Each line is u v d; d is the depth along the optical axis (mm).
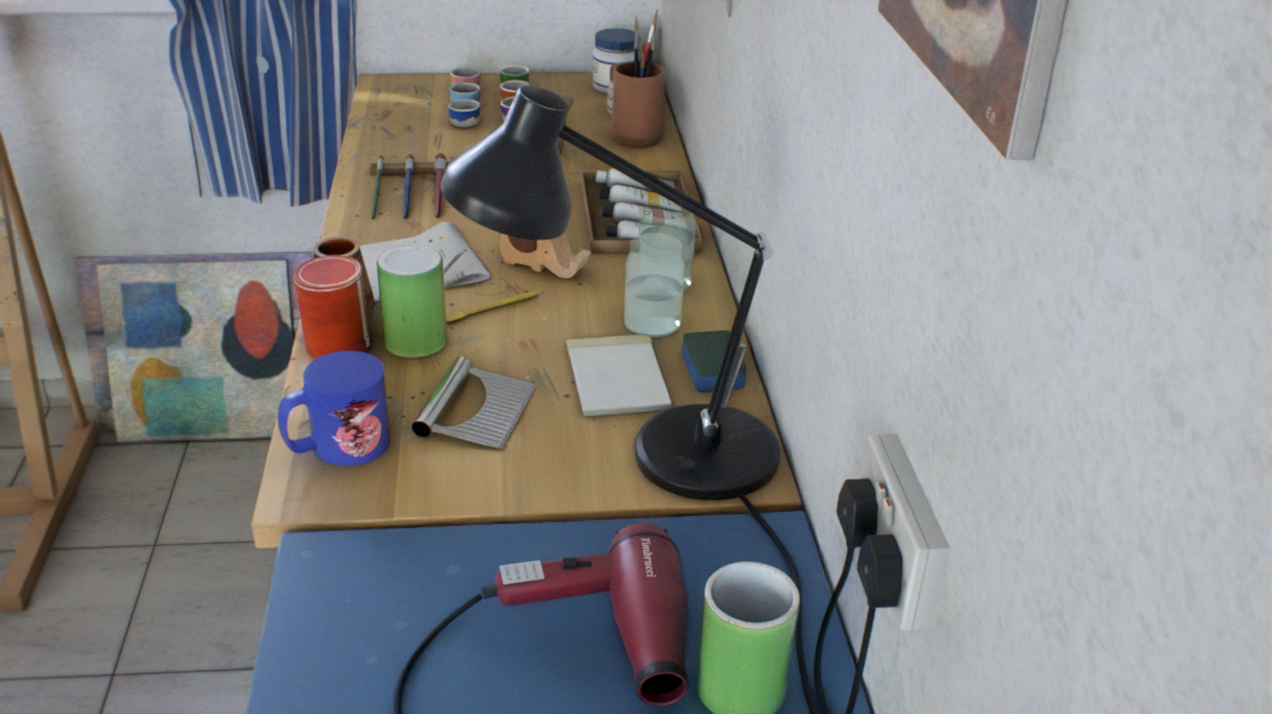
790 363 1450
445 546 1307
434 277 1560
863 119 1128
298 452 1401
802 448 1402
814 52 1296
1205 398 584
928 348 973
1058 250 737
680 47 2249
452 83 2390
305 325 1573
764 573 1117
